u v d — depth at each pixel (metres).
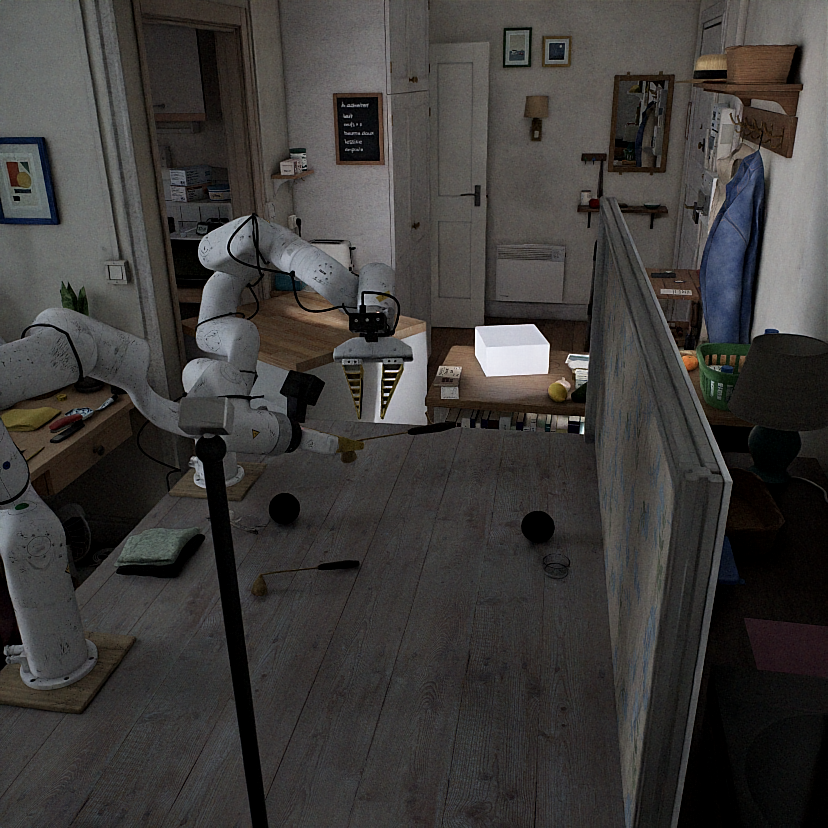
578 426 2.552
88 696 1.302
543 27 5.569
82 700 1.294
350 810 1.105
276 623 1.489
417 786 1.141
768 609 1.524
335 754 1.198
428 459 2.114
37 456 2.477
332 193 4.116
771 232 2.875
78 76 2.639
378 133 3.938
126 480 3.250
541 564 1.654
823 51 2.352
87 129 2.704
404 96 4.147
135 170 2.713
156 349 2.972
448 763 1.179
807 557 1.684
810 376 1.810
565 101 5.724
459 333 6.046
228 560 0.754
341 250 4.038
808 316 2.341
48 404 2.876
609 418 1.726
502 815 1.094
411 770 1.168
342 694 1.315
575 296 6.253
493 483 1.985
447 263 5.992
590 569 1.634
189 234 4.061
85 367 1.112
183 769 1.175
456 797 1.122
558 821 1.083
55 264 2.932
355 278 1.634
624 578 1.259
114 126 2.665
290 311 3.270
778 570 1.642
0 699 1.299
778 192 2.807
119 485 3.268
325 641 1.439
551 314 6.333
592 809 1.100
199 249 1.795
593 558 1.671
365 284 1.590
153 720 1.267
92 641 1.430
